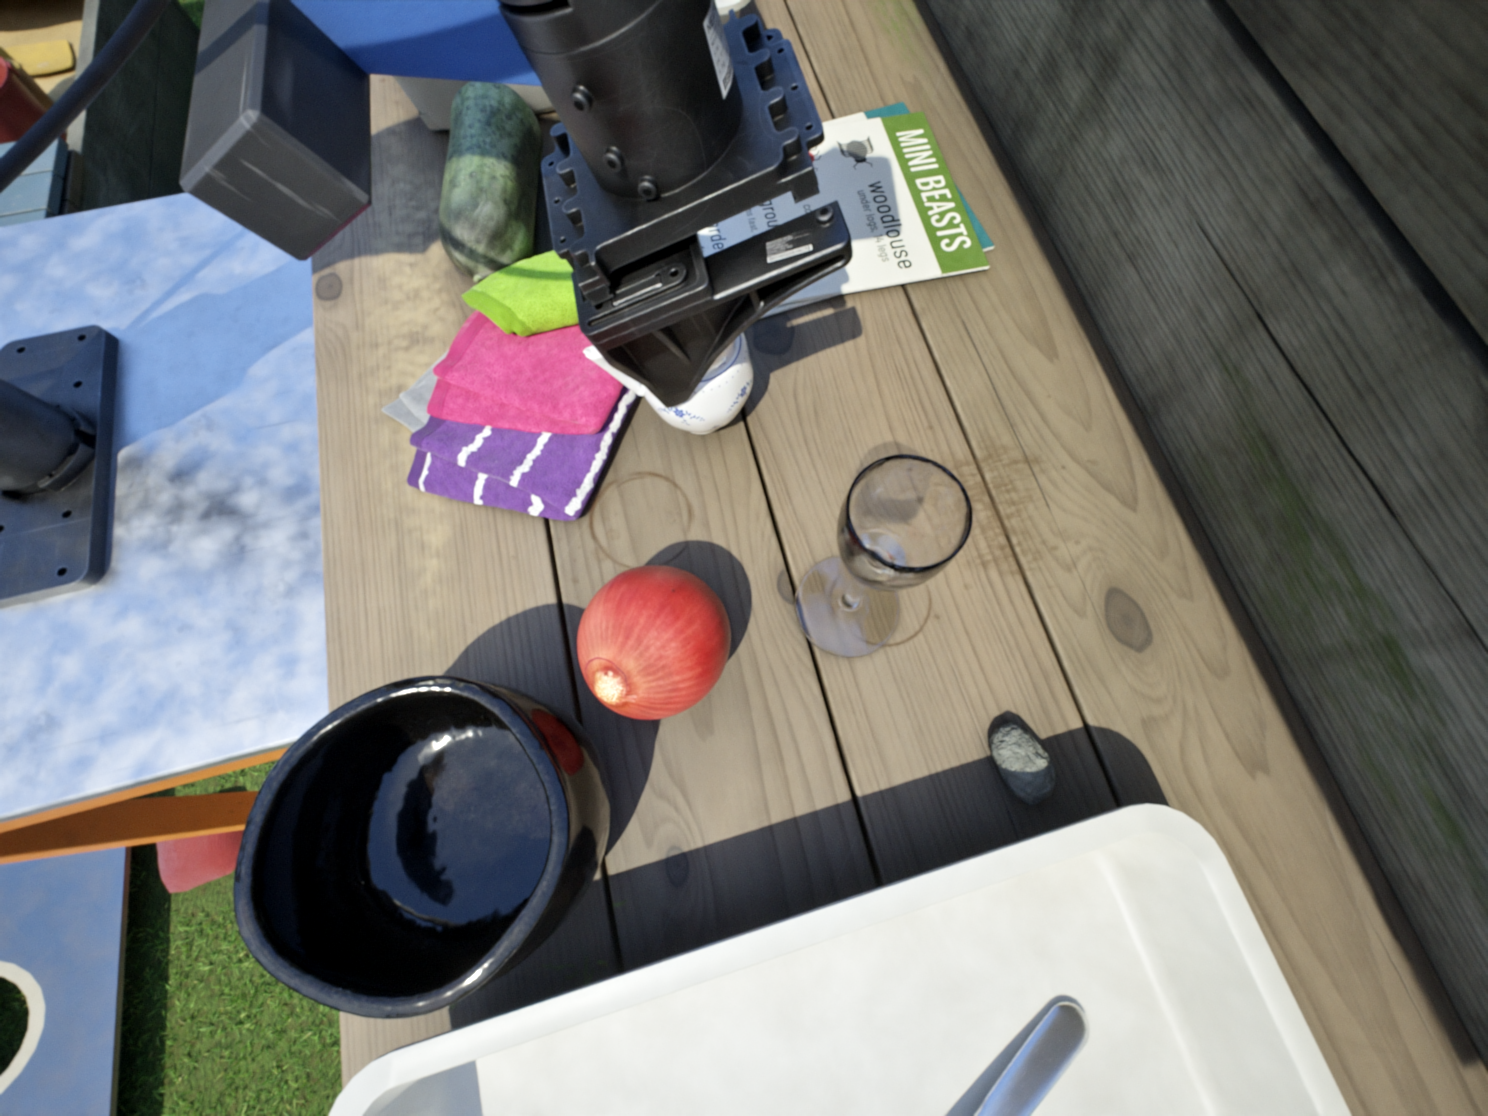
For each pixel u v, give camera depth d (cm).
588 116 17.0
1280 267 26.2
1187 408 32.6
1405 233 21.9
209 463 39.1
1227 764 29.7
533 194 37.9
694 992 26.4
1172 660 31.3
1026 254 39.6
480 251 34.6
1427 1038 26.2
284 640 35.5
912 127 42.4
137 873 96.3
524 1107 25.1
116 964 87.4
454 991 19.6
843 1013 26.2
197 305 43.0
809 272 20.9
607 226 19.6
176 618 35.9
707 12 16.2
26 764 33.3
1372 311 23.3
